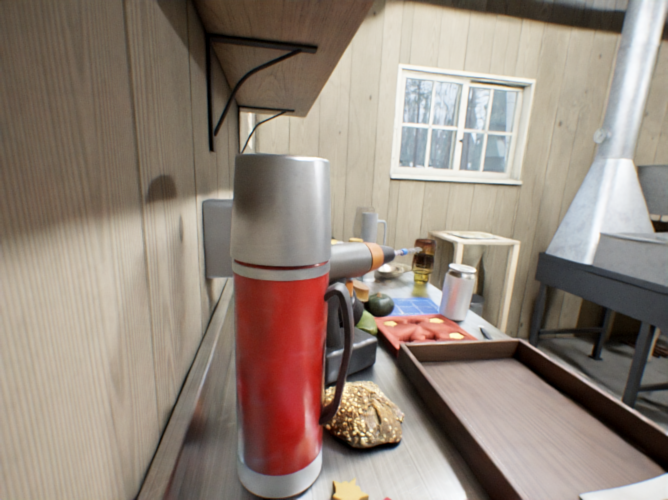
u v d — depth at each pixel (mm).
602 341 2609
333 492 357
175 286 335
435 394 474
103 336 190
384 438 420
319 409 352
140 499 229
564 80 2457
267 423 324
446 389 537
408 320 775
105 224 192
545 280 2372
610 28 2428
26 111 130
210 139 532
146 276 260
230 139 806
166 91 306
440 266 2627
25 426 129
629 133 2100
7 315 120
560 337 2997
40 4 138
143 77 250
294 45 509
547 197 2652
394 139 2337
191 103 405
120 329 211
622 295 1854
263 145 2196
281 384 315
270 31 471
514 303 2827
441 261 2617
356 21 430
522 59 2367
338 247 528
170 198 318
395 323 751
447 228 2562
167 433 288
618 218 2111
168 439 282
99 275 185
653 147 2718
